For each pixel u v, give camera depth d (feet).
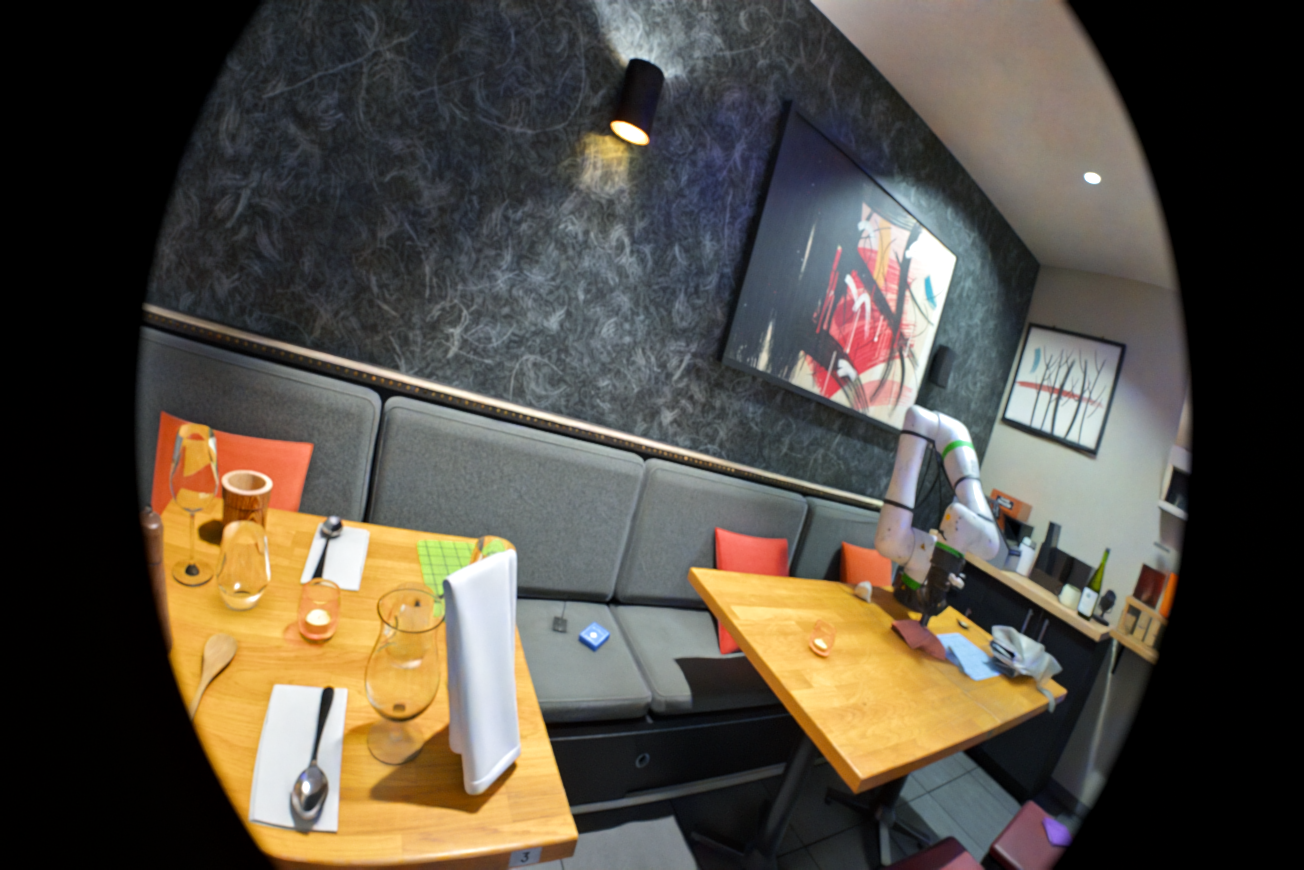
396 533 3.341
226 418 3.373
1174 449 6.350
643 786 4.878
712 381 6.110
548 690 3.999
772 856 4.520
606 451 5.104
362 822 1.544
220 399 3.323
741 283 5.840
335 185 3.822
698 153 5.293
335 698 1.945
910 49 5.496
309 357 3.799
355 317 4.148
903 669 4.310
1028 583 7.840
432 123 4.061
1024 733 7.103
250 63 3.233
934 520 9.431
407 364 4.453
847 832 5.615
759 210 5.758
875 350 7.227
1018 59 4.712
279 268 3.761
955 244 7.749
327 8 3.426
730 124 5.382
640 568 5.584
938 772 7.266
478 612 1.908
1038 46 4.348
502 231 4.568
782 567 6.219
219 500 2.742
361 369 4.011
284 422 3.596
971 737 3.580
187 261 3.361
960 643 5.387
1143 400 7.247
